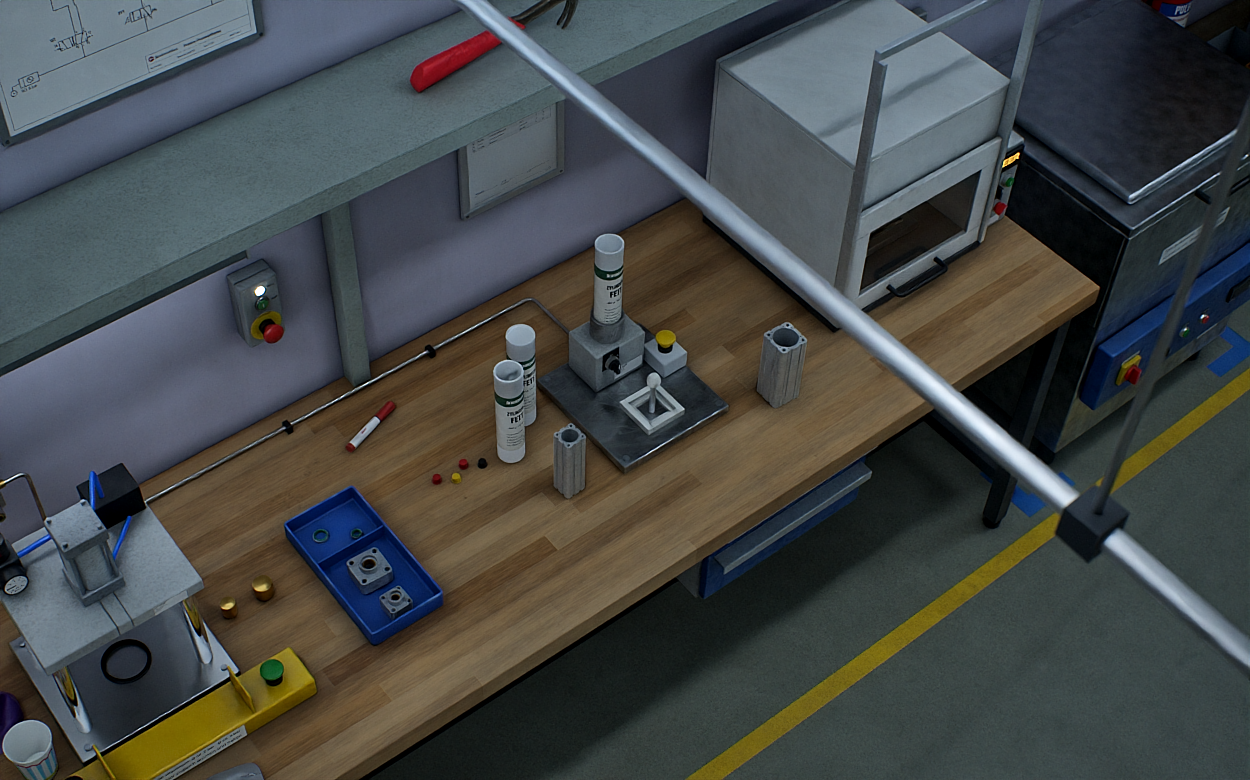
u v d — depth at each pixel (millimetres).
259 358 3070
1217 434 4377
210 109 2624
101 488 2632
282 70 2671
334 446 3135
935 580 4036
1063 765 3700
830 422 3211
